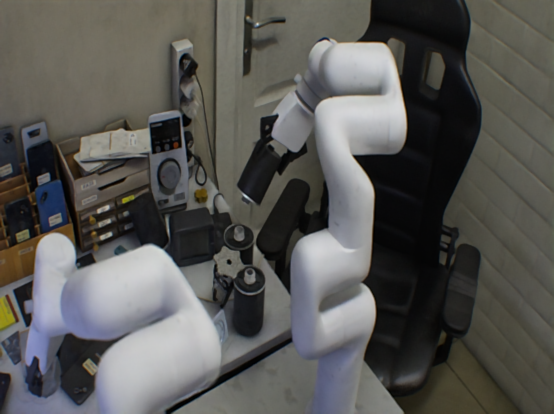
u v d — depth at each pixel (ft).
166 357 2.543
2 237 5.243
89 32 5.349
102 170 5.409
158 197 5.972
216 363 2.674
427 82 8.100
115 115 5.867
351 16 7.273
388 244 7.270
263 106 7.112
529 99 6.726
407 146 6.732
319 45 4.814
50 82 5.338
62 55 5.296
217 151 6.705
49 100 5.407
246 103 6.955
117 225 5.742
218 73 6.271
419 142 6.633
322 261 3.767
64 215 5.396
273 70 6.977
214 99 6.448
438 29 6.074
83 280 2.776
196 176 6.415
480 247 7.916
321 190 8.314
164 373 2.525
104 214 5.595
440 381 8.180
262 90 7.030
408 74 6.425
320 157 3.750
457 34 5.975
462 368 8.334
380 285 6.881
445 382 8.172
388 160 6.859
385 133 3.744
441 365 8.359
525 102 6.777
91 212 5.469
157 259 2.872
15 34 4.966
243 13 6.169
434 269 6.878
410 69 6.395
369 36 6.382
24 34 5.012
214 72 6.300
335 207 3.782
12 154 5.345
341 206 3.746
